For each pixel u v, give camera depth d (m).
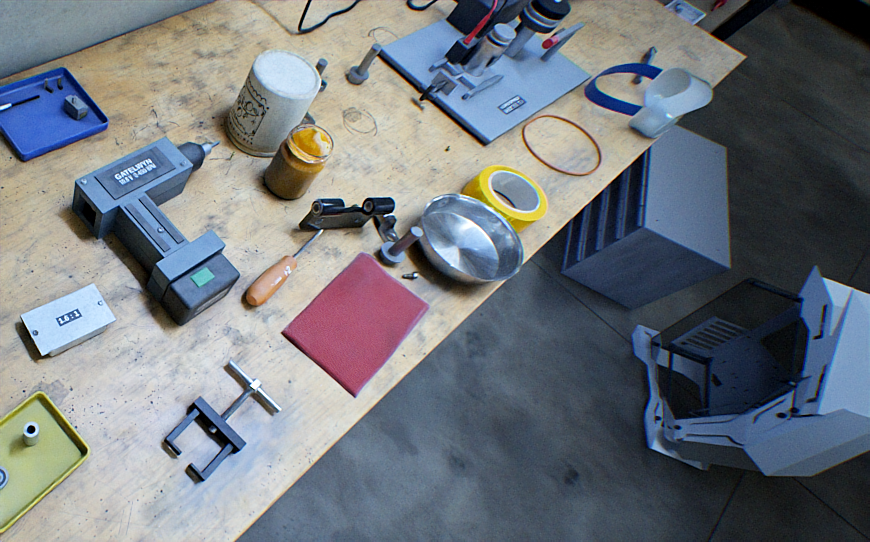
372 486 1.560
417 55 0.975
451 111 0.922
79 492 0.537
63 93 0.795
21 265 0.649
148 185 0.668
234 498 0.562
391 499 1.552
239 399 0.601
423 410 1.708
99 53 0.856
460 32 1.034
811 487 1.824
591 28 1.152
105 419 0.577
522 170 0.897
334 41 0.981
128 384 0.600
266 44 0.943
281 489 0.575
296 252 0.733
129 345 0.623
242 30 0.950
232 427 0.598
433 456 1.639
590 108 1.013
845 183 2.693
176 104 0.831
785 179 2.632
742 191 2.535
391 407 1.693
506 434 1.719
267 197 0.772
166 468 0.564
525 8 0.965
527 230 0.831
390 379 0.663
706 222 1.892
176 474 0.563
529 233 0.829
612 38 1.146
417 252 0.771
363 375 0.655
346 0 1.051
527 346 1.901
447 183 0.852
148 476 0.557
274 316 0.678
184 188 0.753
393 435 1.649
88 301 0.617
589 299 2.058
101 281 0.658
